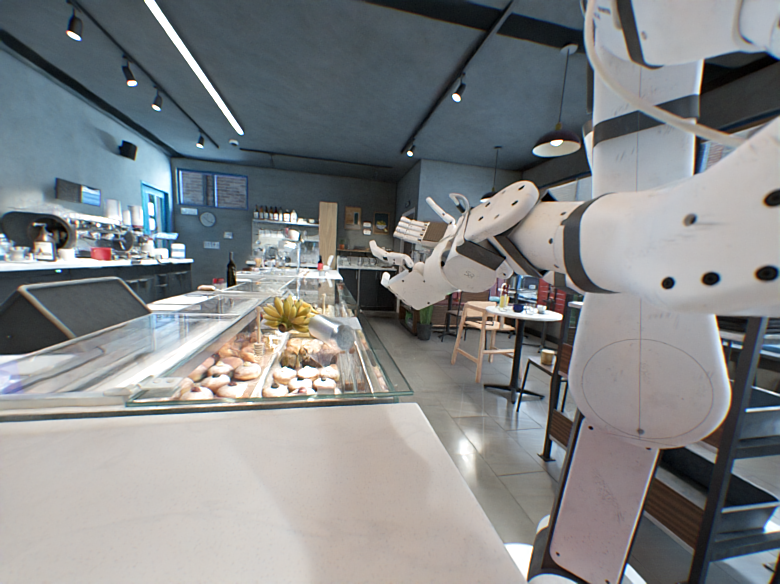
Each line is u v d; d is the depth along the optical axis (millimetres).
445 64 2622
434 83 2909
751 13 182
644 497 437
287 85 3090
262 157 5481
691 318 347
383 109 3470
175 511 284
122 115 4045
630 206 236
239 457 363
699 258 173
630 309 376
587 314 402
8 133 2859
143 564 236
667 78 363
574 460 474
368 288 6428
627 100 190
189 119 3963
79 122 3662
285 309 865
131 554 243
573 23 2113
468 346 4157
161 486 313
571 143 2465
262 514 286
